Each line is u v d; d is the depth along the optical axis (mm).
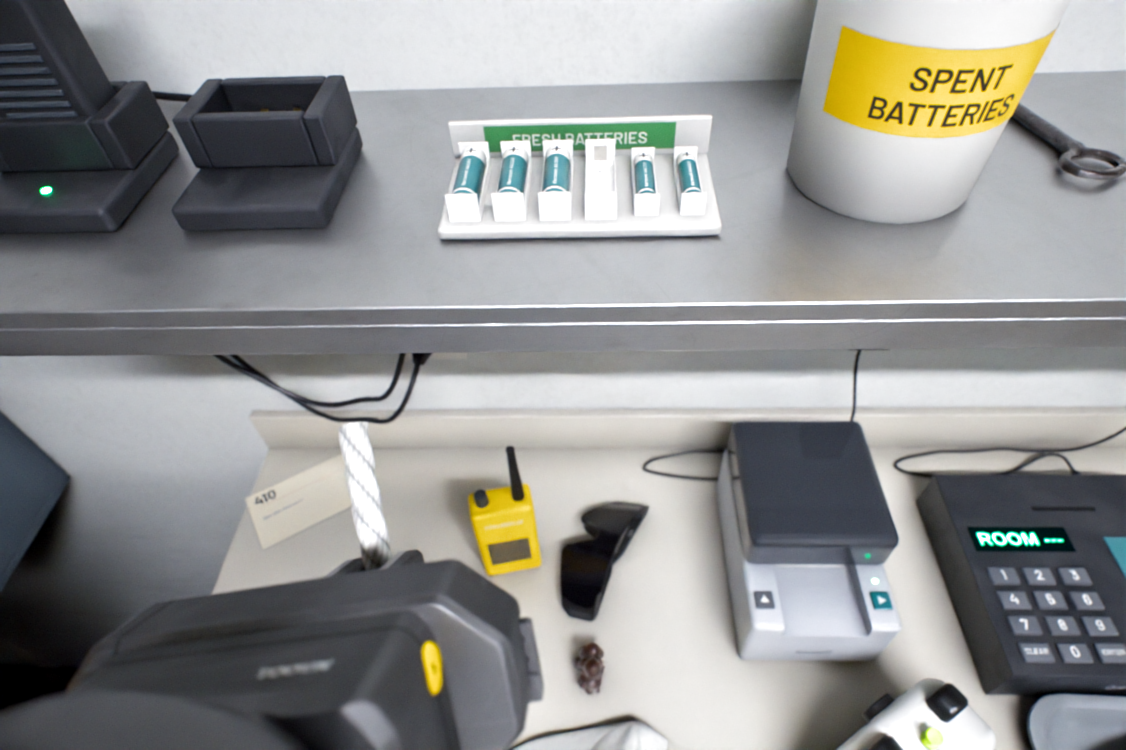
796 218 358
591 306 319
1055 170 379
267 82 389
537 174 382
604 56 461
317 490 758
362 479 238
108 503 938
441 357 686
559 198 342
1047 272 322
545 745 564
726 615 646
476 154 370
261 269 347
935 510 673
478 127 381
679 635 635
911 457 756
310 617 166
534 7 438
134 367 718
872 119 314
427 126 441
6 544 786
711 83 466
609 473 759
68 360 713
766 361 686
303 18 447
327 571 692
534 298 323
